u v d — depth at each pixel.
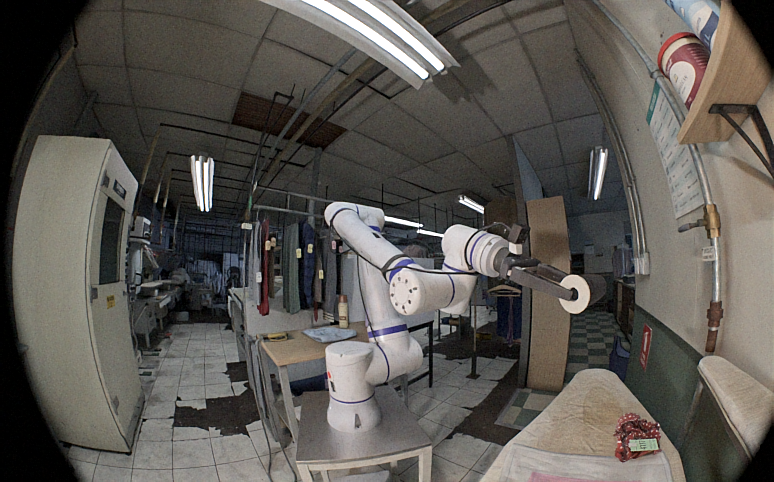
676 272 0.418
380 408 0.678
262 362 1.093
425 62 0.954
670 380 0.326
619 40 0.345
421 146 2.538
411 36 0.752
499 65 1.271
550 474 0.205
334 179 3.452
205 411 1.100
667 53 0.104
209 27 0.592
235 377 1.874
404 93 1.667
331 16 0.618
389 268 0.564
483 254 0.489
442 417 1.585
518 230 0.434
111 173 0.509
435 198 4.584
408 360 0.754
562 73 1.188
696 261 0.286
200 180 2.087
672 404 0.256
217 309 4.656
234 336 3.301
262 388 1.124
